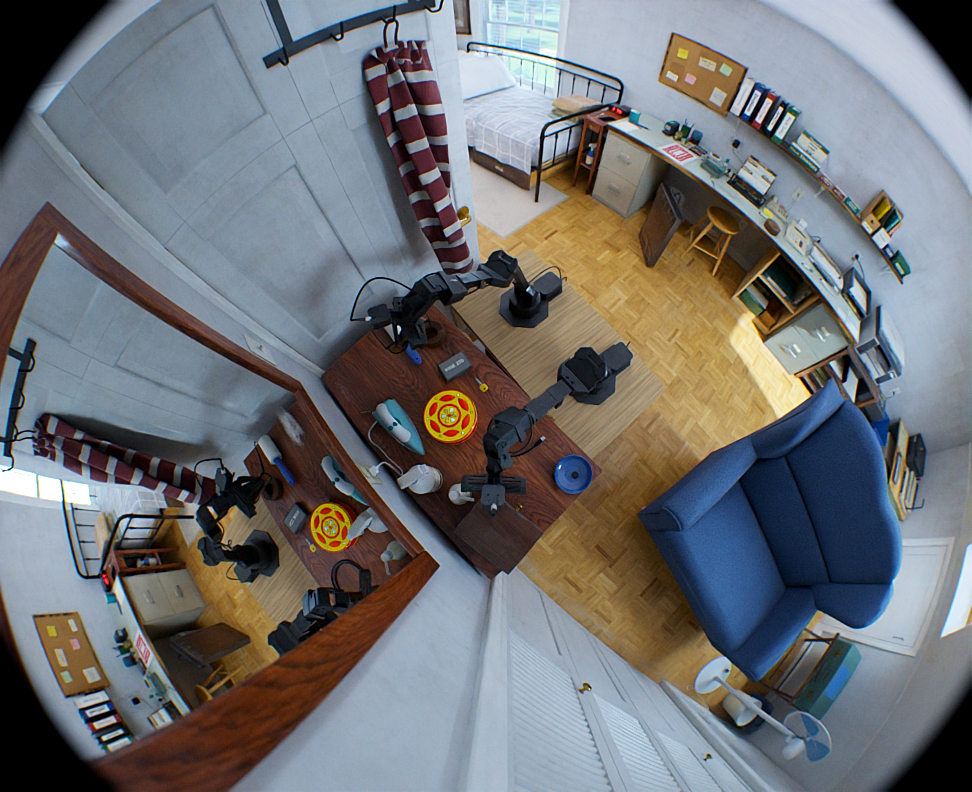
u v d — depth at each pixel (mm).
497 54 1996
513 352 1229
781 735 663
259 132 372
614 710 612
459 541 865
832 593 799
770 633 957
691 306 2043
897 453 1153
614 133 1676
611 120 1669
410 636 348
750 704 823
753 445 1143
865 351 1190
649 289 2080
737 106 1020
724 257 2194
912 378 1020
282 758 75
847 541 757
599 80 1741
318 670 166
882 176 570
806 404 900
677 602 1490
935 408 822
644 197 2184
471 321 1271
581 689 619
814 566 940
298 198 583
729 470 1121
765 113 910
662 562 1573
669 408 1835
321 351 1075
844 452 771
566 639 1018
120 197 202
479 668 383
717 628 1099
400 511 765
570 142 2001
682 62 1131
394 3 285
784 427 915
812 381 1770
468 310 1285
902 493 1012
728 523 1240
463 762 173
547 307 1273
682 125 1559
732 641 1043
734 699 1104
